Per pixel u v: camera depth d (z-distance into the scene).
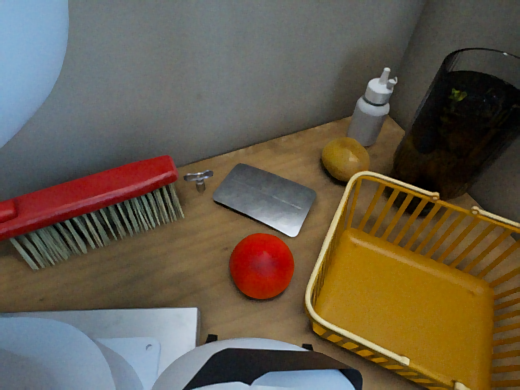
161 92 0.306
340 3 0.312
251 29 0.295
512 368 0.237
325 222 0.347
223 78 0.323
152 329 0.262
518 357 0.273
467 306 0.293
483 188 0.362
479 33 0.314
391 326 0.281
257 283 0.266
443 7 0.338
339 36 0.342
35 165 0.309
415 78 0.399
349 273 0.309
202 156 0.395
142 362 0.243
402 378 0.262
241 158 0.398
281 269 0.268
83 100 0.280
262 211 0.344
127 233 0.333
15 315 0.266
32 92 0.080
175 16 0.259
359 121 0.387
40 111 0.272
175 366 0.105
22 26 0.068
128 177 0.300
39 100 0.086
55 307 0.288
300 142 0.417
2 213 0.265
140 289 0.299
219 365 0.072
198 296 0.297
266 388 0.065
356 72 0.394
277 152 0.405
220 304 0.293
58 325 0.191
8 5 0.063
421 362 0.265
